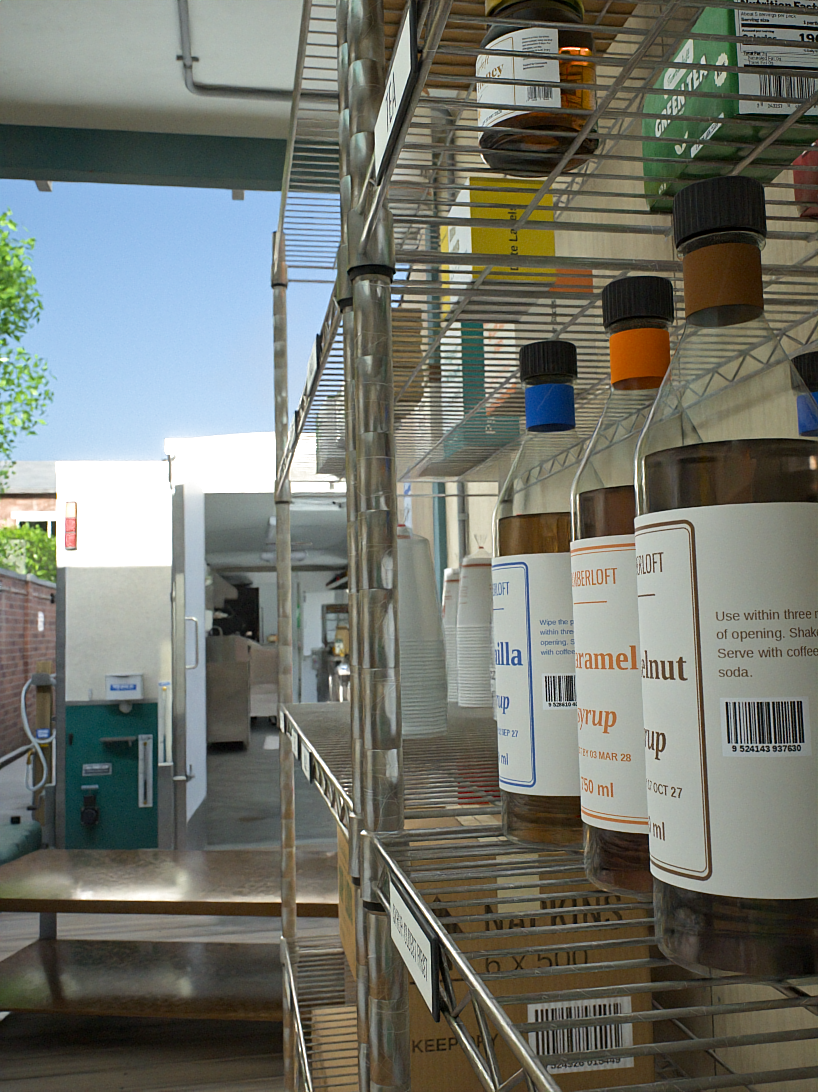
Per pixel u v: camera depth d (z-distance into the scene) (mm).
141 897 2700
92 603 5449
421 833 647
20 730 10768
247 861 3093
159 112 2483
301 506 7736
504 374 1258
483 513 2223
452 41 1188
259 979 2875
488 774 887
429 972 427
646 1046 307
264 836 5725
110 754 5391
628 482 1412
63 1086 2600
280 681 1818
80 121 2516
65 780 5341
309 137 1409
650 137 583
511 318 924
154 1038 2895
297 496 1860
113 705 5416
